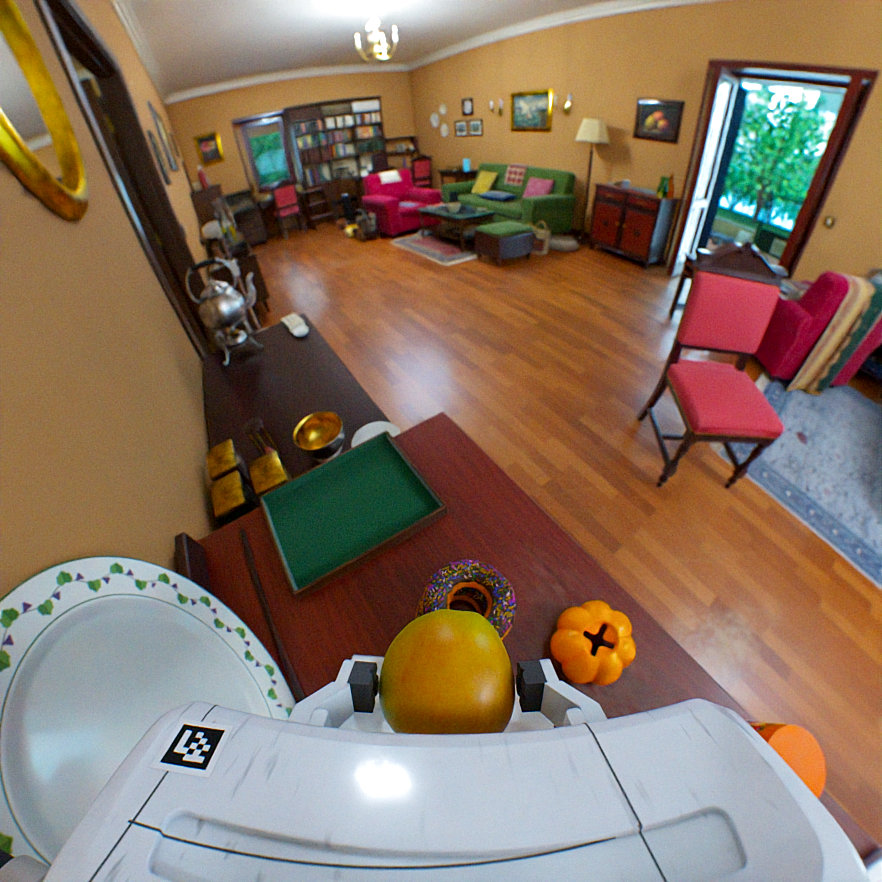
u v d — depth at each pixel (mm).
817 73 1295
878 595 894
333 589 411
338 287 3332
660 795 55
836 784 521
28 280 258
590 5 2161
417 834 52
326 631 372
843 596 942
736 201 7486
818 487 1335
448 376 2144
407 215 4331
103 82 909
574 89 3043
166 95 3102
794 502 1303
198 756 63
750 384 1234
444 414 626
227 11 1674
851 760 550
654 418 1589
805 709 711
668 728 75
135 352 555
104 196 564
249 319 2726
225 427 845
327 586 414
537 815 56
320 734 81
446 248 3967
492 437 1772
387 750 77
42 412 241
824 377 1684
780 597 1019
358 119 4960
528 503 488
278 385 956
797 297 1681
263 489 605
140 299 674
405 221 4384
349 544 452
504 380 2087
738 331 1182
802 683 774
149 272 814
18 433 199
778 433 1084
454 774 69
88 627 180
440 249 3951
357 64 4296
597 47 2500
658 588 1154
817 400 1801
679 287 2404
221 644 297
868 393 1824
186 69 2561
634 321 2557
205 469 716
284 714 285
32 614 138
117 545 289
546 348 2310
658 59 2155
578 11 2309
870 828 405
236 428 839
